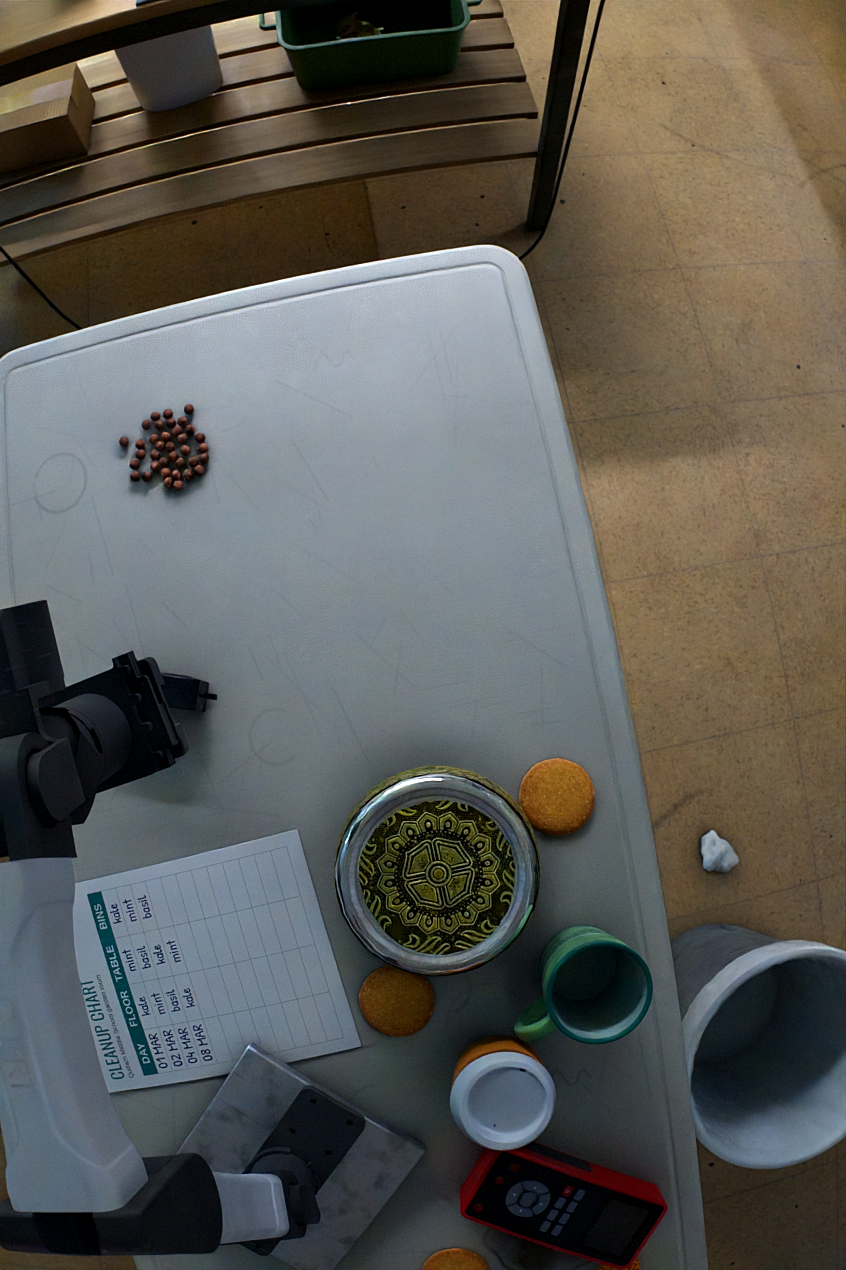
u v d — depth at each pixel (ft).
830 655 5.120
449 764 2.681
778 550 5.217
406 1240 2.458
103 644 2.752
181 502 2.811
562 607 2.740
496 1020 2.567
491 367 2.855
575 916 2.609
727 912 4.922
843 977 3.821
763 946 3.939
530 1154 2.375
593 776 2.667
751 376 5.380
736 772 5.037
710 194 5.584
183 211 4.781
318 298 2.903
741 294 5.465
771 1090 4.121
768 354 5.401
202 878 2.640
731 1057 4.699
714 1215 4.626
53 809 1.349
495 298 2.891
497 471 2.804
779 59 5.790
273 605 2.758
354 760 2.688
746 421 5.337
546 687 2.708
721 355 5.402
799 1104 3.835
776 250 5.515
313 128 4.836
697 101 5.713
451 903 2.354
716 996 3.557
